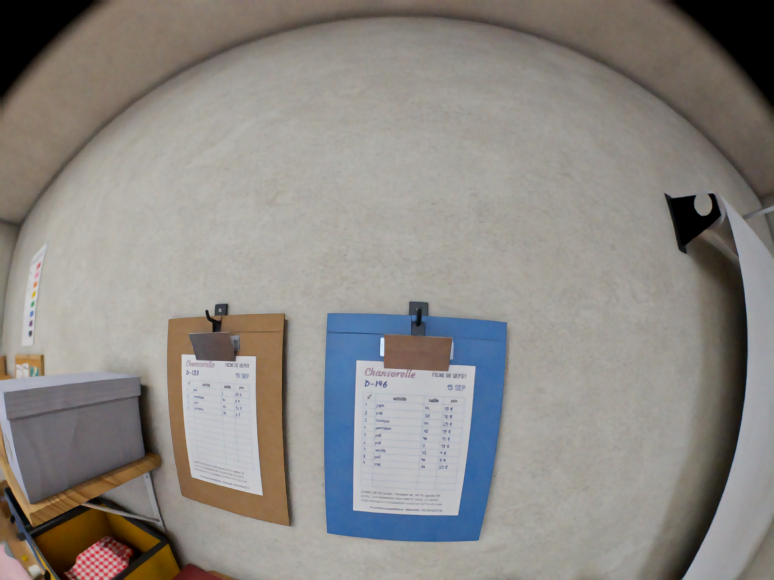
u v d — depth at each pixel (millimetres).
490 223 323
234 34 256
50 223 402
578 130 288
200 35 205
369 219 335
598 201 302
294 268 347
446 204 326
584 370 328
